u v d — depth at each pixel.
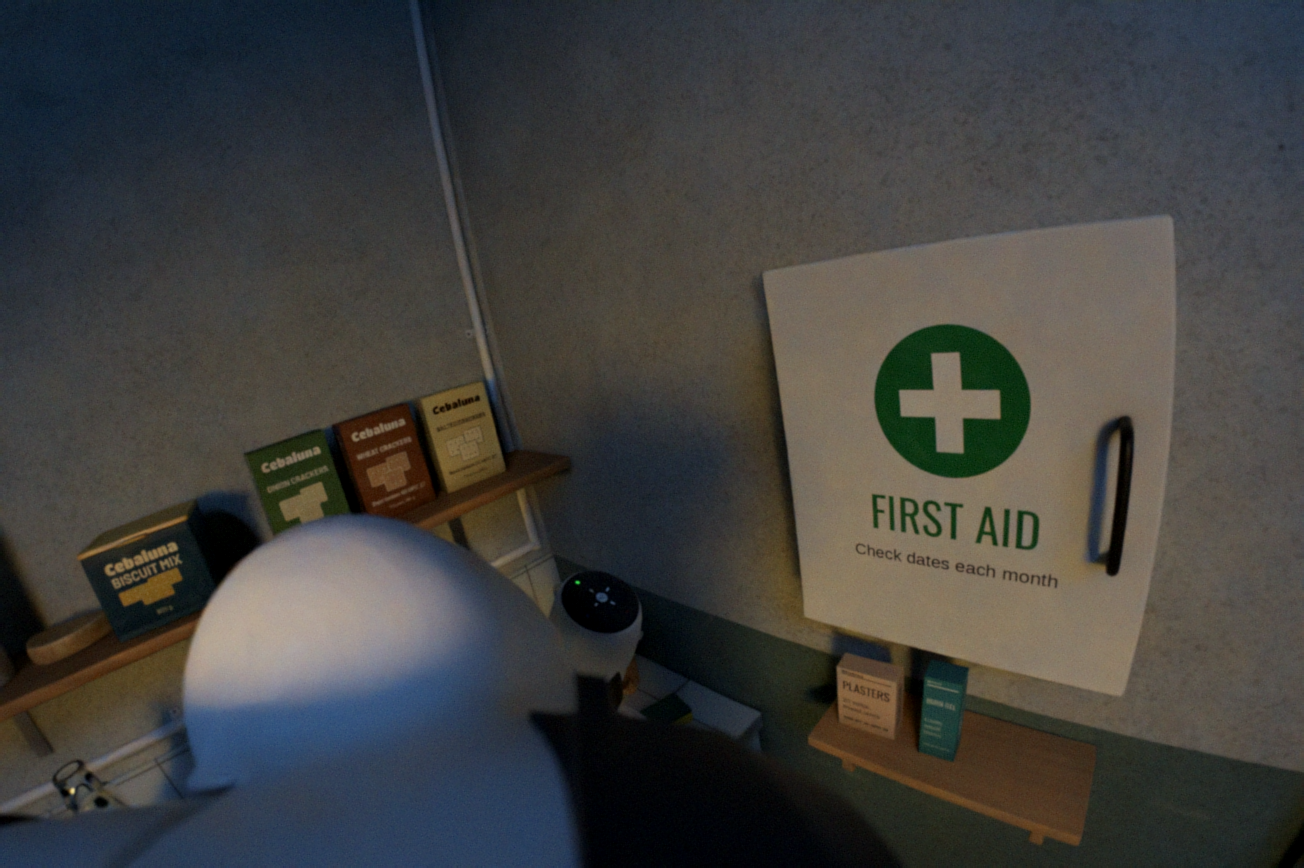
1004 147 0.364
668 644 0.964
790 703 0.771
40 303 0.507
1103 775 0.432
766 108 0.504
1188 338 0.307
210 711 0.089
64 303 0.531
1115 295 0.258
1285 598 0.282
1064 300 0.282
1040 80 0.324
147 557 0.510
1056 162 0.339
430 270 0.953
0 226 0.453
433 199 0.943
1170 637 0.363
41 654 0.438
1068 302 0.280
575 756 0.067
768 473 0.667
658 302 0.709
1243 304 0.270
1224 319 0.283
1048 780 0.418
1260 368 0.271
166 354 0.644
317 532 0.119
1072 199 0.341
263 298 0.745
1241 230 0.257
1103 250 0.255
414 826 0.054
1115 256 0.251
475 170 0.932
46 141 0.479
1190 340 0.306
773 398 0.625
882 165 0.444
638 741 0.072
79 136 0.512
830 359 0.421
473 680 0.107
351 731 0.086
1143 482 0.273
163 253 0.627
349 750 0.081
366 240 0.860
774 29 0.463
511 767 0.068
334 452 0.845
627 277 0.736
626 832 0.050
